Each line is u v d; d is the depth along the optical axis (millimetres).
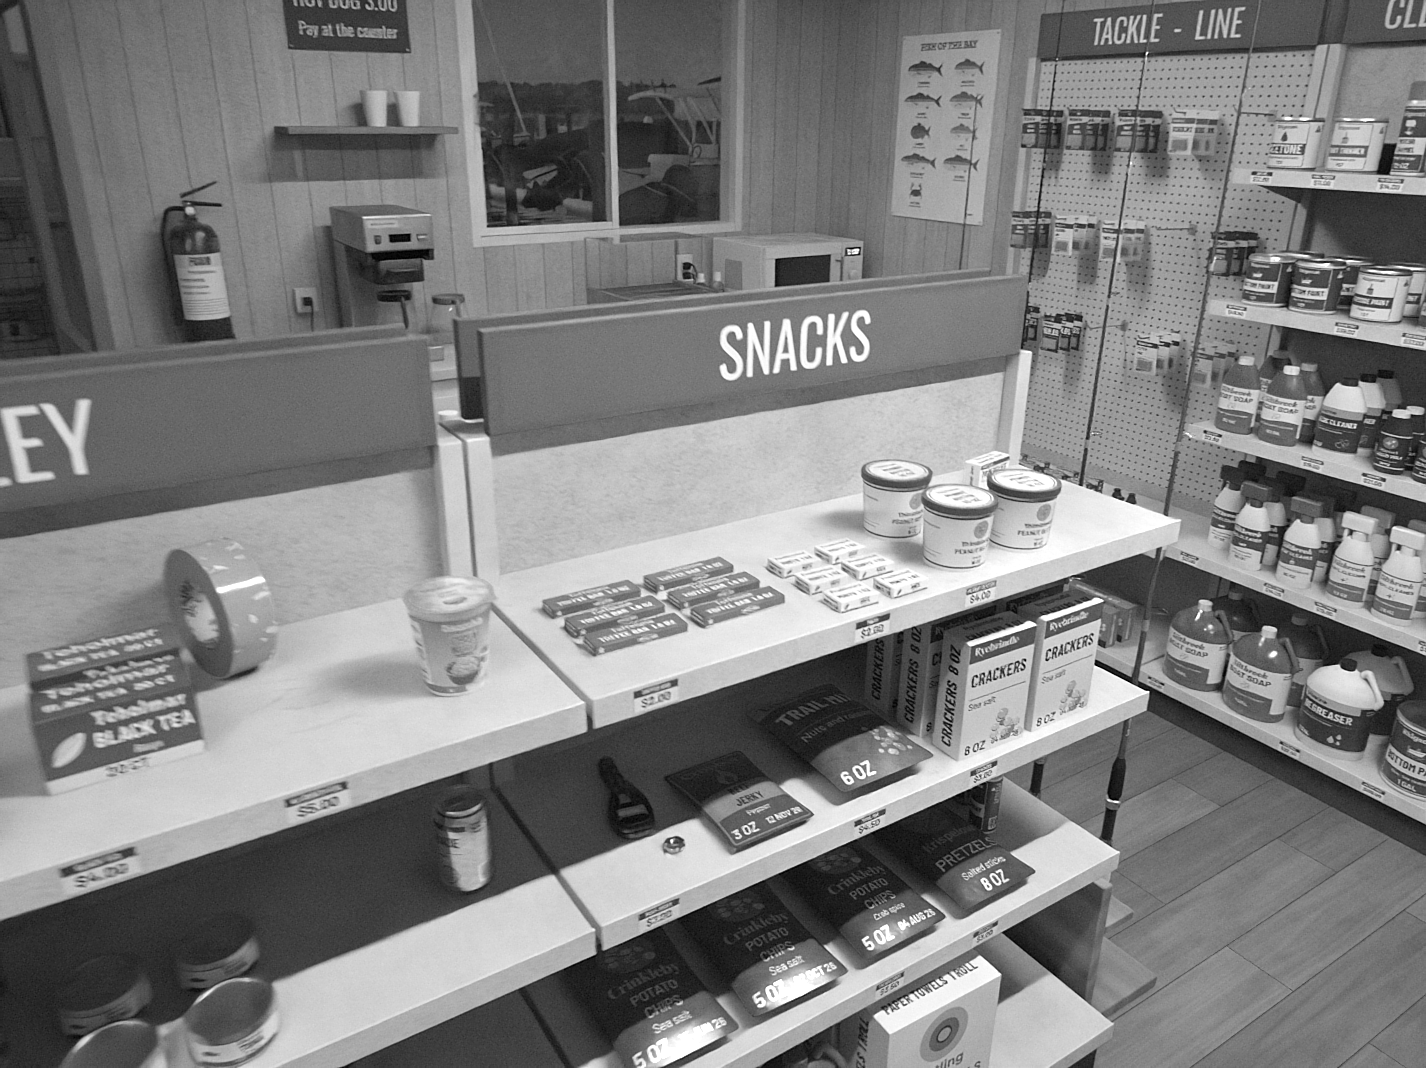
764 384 1493
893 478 1480
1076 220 3496
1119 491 3309
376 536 1283
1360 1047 2030
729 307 1421
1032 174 3610
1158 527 1571
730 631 1247
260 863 1305
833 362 1549
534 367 1293
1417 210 2642
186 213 3243
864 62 4239
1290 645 2803
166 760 985
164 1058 1018
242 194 3423
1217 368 3102
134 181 3251
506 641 1219
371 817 1391
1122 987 2126
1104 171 3372
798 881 1698
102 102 3144
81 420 1046
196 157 3320
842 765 1439
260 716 1064
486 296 3975
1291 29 2783
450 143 3728
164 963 1151
